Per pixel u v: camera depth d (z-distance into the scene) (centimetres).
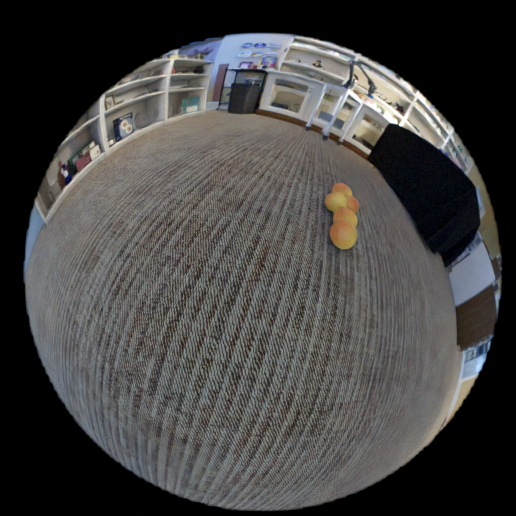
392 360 21.8
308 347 20.6
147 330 16.3
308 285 25.1
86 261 16.1
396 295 30.2
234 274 23.1
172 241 23.0
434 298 39.2
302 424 14.5
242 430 12.9
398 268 35.6
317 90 66.1
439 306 39.1
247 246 25.7
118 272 18.1
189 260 22.4
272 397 16.3
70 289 12.1
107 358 11.7
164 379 14.0
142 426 8.1
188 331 18.0
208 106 127.2
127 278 18.3
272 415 14.9
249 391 16.2
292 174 41.4
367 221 40.9
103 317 14.2
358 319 24.4
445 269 76.2
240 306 21.2
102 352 11.7
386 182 98.5
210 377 16.0
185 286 20.5
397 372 20.6
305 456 10.6
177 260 21.9
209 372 16.3
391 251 38.1
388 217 50.7
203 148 41.1
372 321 25.0
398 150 63.9
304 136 83.6
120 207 23.4
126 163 32.1
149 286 19.0
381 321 25.5
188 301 19.8
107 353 12.1
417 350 24.4
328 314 23.6
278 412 15.2
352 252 31.6
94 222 19.8
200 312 19.6
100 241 18.8
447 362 25.6
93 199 22.1
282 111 107.2
